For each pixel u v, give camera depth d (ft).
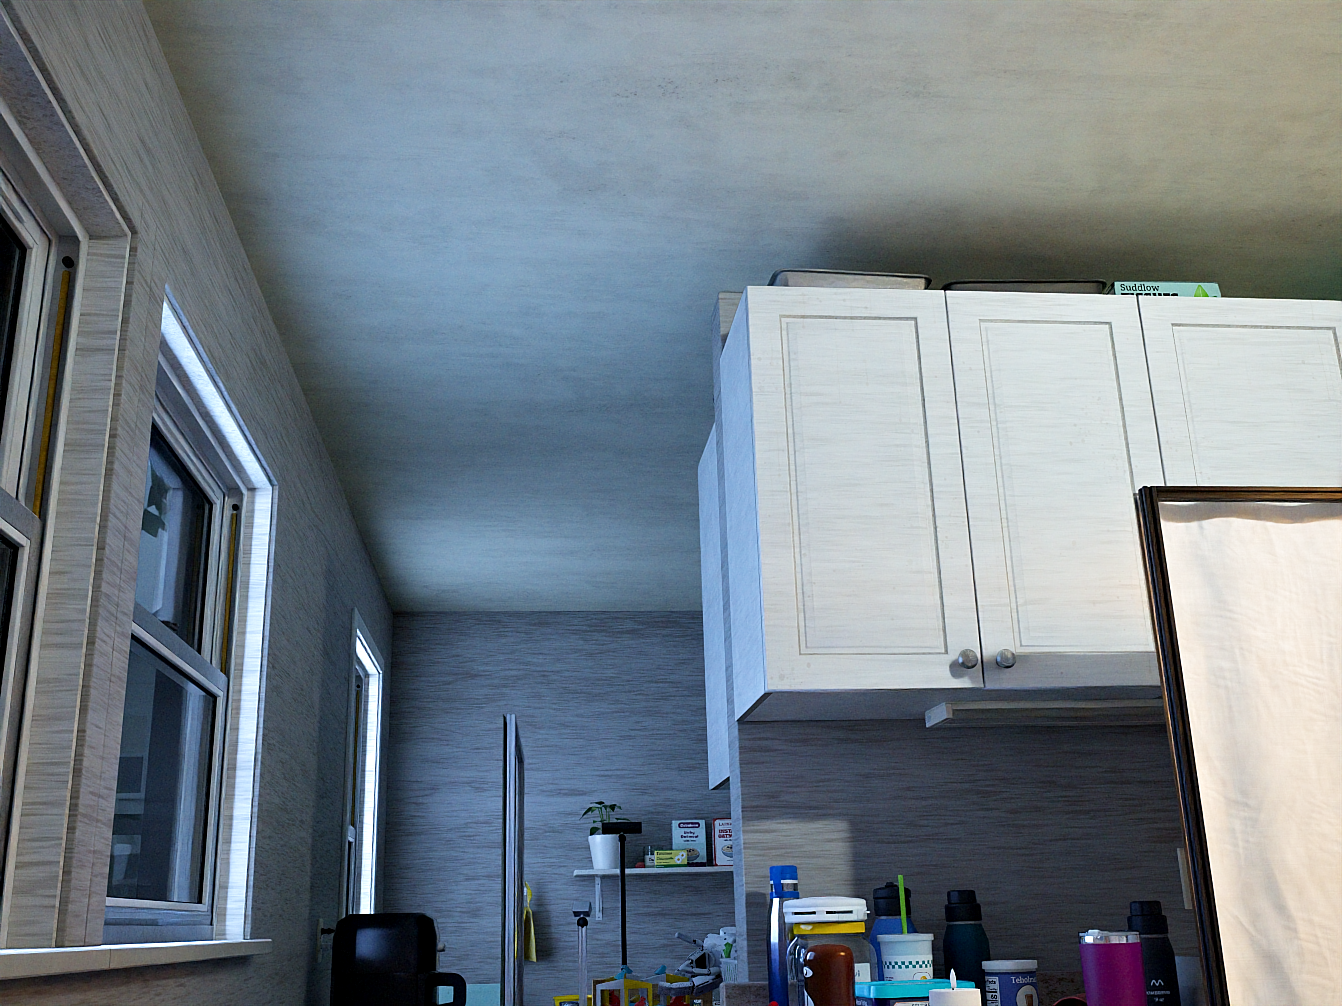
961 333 8.098
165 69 6.656
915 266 9.018
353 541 14.063
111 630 5.717
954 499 7.755
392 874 17.248
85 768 5.382
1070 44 6.746
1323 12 6.546
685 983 10.885
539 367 10.474
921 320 8.097
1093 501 7.845
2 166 5.351
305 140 7.383
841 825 8.246
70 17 5.264
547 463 12.644
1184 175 7.983
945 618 7.528
